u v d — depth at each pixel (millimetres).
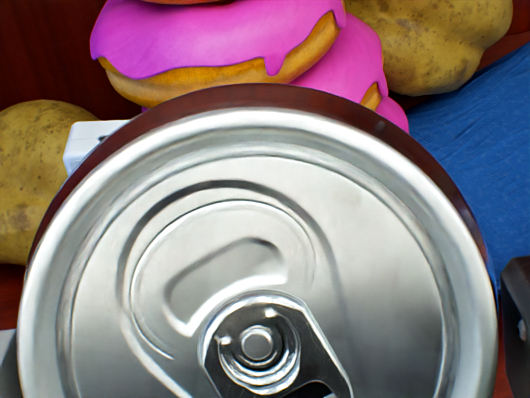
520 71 548
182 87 404
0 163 466
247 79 402
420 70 491
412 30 487
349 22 456
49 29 513
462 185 499
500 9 496
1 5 498
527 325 136
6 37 511
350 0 498
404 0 484
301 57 409
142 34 408
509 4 502
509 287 146
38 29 512
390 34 484
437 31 491
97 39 427
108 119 559
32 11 504
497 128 522
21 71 526
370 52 443
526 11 568
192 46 395
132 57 410
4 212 455
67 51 524
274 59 398
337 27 421
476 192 495
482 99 537
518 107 530
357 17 495
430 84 496
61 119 465
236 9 400
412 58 487
